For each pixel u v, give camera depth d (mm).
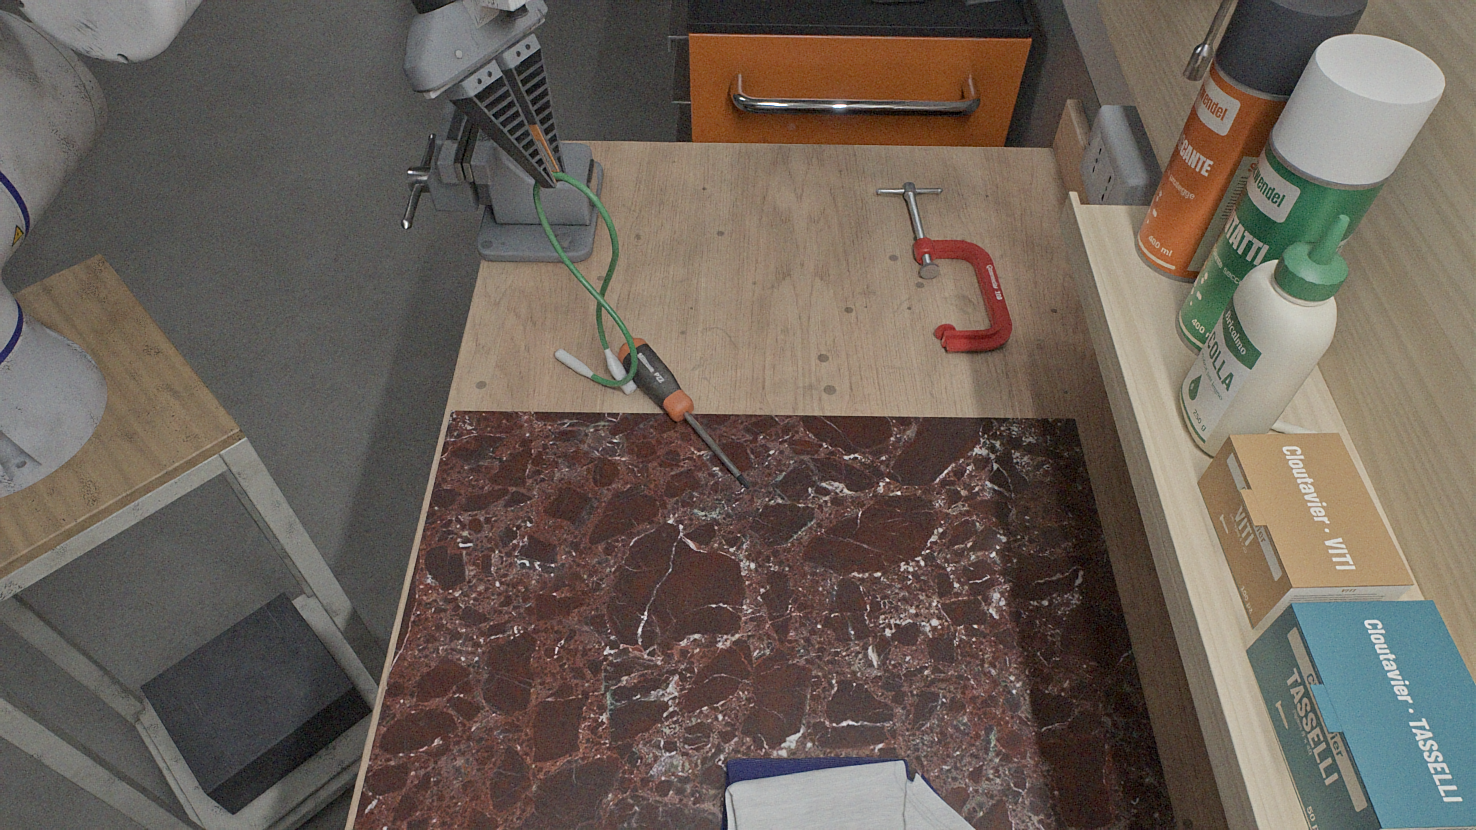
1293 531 516
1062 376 1024
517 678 814
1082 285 705
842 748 783
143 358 1028
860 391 1009
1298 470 540
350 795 1637
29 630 1326
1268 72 571
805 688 812
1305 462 543
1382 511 582
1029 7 1426
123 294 1084
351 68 2895
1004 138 1451
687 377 1017
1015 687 815
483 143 1045
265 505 1060
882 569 881
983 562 886
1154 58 915
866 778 742
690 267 1115
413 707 798
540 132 816
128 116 2742
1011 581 875
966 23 1338
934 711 802
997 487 936
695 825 745
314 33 3004
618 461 948
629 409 990
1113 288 692
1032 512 919
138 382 1009
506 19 765
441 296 2337
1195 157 633
